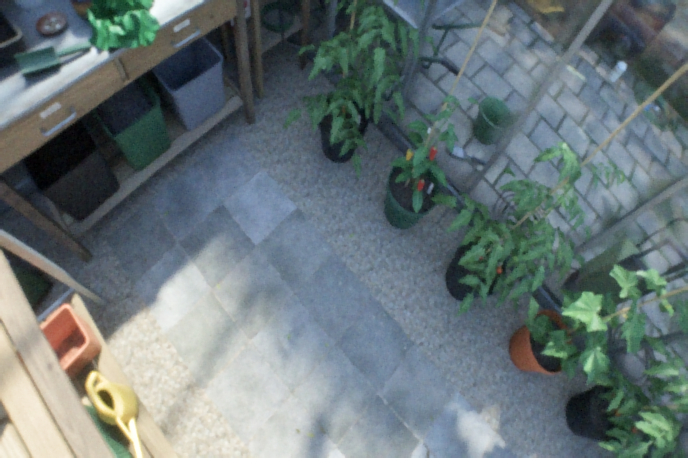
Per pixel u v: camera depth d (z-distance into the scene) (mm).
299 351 1675
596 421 1582
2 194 1050
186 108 1643
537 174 2375
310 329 1722
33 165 1348
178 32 1254
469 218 1548
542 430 1742
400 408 1664
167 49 1264
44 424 720
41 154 1371
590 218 2340
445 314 1879
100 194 1512
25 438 702
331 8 1877
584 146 2603
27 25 1055
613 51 3298
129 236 1701
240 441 1483
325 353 1695
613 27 2911
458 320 1880
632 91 3098
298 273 1809
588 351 1291
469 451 1643
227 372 1577
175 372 1529
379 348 1751
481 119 2236
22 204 1133
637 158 2722
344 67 1384
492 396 1764
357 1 1352
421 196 1708
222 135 2012
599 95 2921
